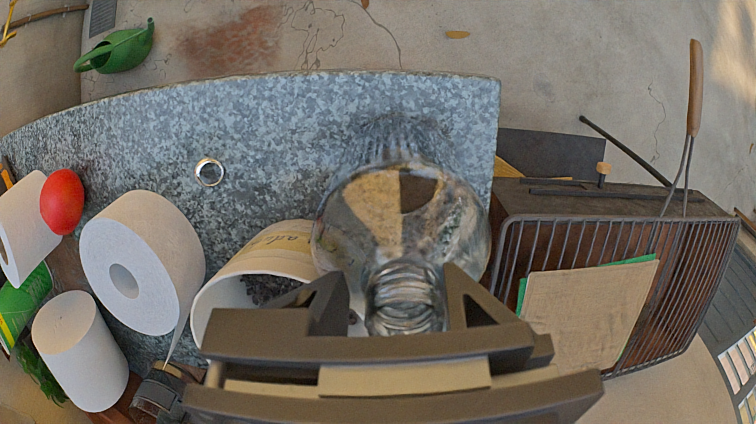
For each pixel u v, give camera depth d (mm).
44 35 649
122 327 341
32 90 686
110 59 818
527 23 956
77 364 235
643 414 444
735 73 882
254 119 244
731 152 1056
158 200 262
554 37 967
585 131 1085
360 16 970
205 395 74
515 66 1015
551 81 1026
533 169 939
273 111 242
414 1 948
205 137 249
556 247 562
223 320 93
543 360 100
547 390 67
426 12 960
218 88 235
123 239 222
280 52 1013
